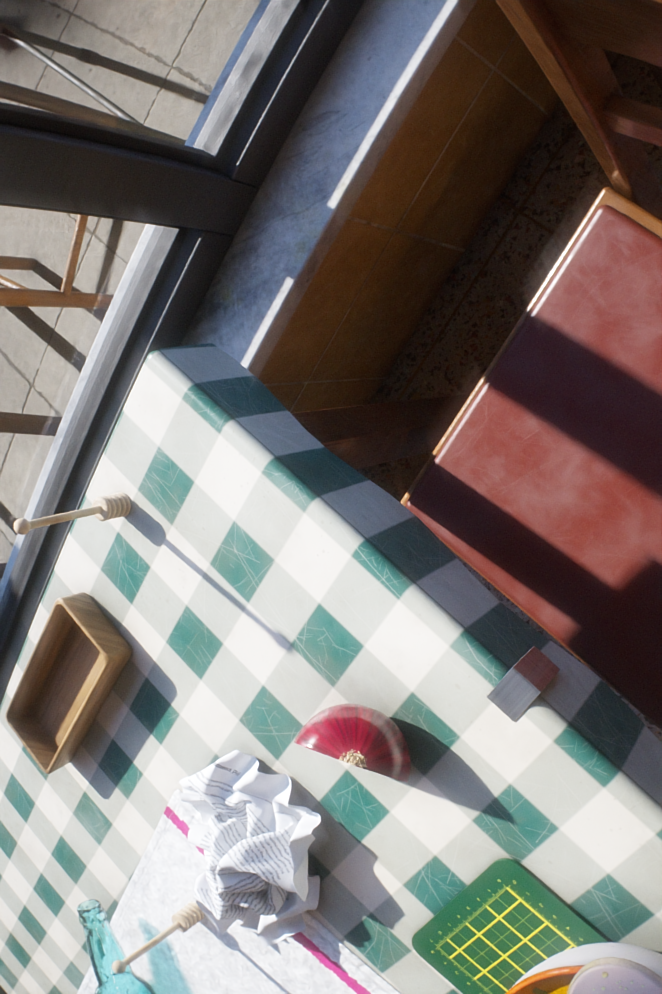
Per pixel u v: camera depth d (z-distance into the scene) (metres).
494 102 0.991
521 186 1.179
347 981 0.619
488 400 0.789
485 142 1.050
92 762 0.744
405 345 1.328
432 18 0.694
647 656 0.744
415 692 0.541
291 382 1.122
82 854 0.786
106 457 0.661
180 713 0.665
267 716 0.614
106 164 0.650
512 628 0.553
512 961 0.530
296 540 0.572
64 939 0.849
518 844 0.518
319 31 0.714
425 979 0.579
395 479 1.379
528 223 1.184
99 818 0.756
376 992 0.605
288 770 0.613
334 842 0.601
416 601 0.530
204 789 0.622
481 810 0.529
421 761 0.548
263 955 0.665
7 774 0.834
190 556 0.628
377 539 0.556
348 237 0.972
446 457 0.823
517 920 0.523
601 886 0.490
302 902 0.610
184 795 0.642
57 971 0.879
